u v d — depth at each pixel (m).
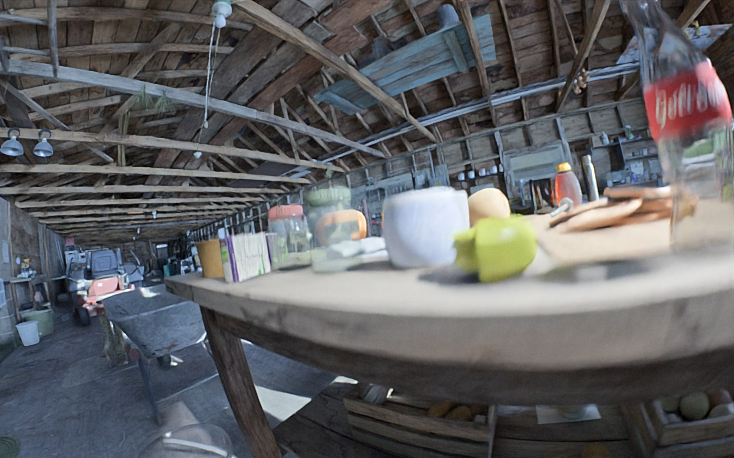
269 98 2.366
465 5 1.290
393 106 2.875
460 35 1.764
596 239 0.179
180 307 0.979
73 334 1.725
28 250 2.407
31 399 0.533
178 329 0.981
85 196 4.589
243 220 8.358
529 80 3.146
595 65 2.506
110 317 0.706
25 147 1.253
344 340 0.171
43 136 1.236
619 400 0.115
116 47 1.512
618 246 0.137
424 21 2.789
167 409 0.857
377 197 5.523
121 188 3.426
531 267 0.163
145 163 5.444
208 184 7.799
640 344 0.070
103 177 3.128
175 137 2.594
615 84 2.593
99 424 0.604
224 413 0.888
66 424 0.507
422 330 0.136
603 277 0.103
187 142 2.775
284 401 1.014
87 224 5.160
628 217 0.199
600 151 3.033
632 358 0.072
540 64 2.857
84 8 0.885
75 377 0.923
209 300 0.321
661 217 0.162
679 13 1.218
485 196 0.515
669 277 0.070
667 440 0.155
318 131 3.457
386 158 5.335
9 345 0.919
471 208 0.540
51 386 0.730
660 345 0.064
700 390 0.072
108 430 0.590
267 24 1.275
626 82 2.473
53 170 1.827
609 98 2.835
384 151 5.163
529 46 2.684
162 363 1.241
